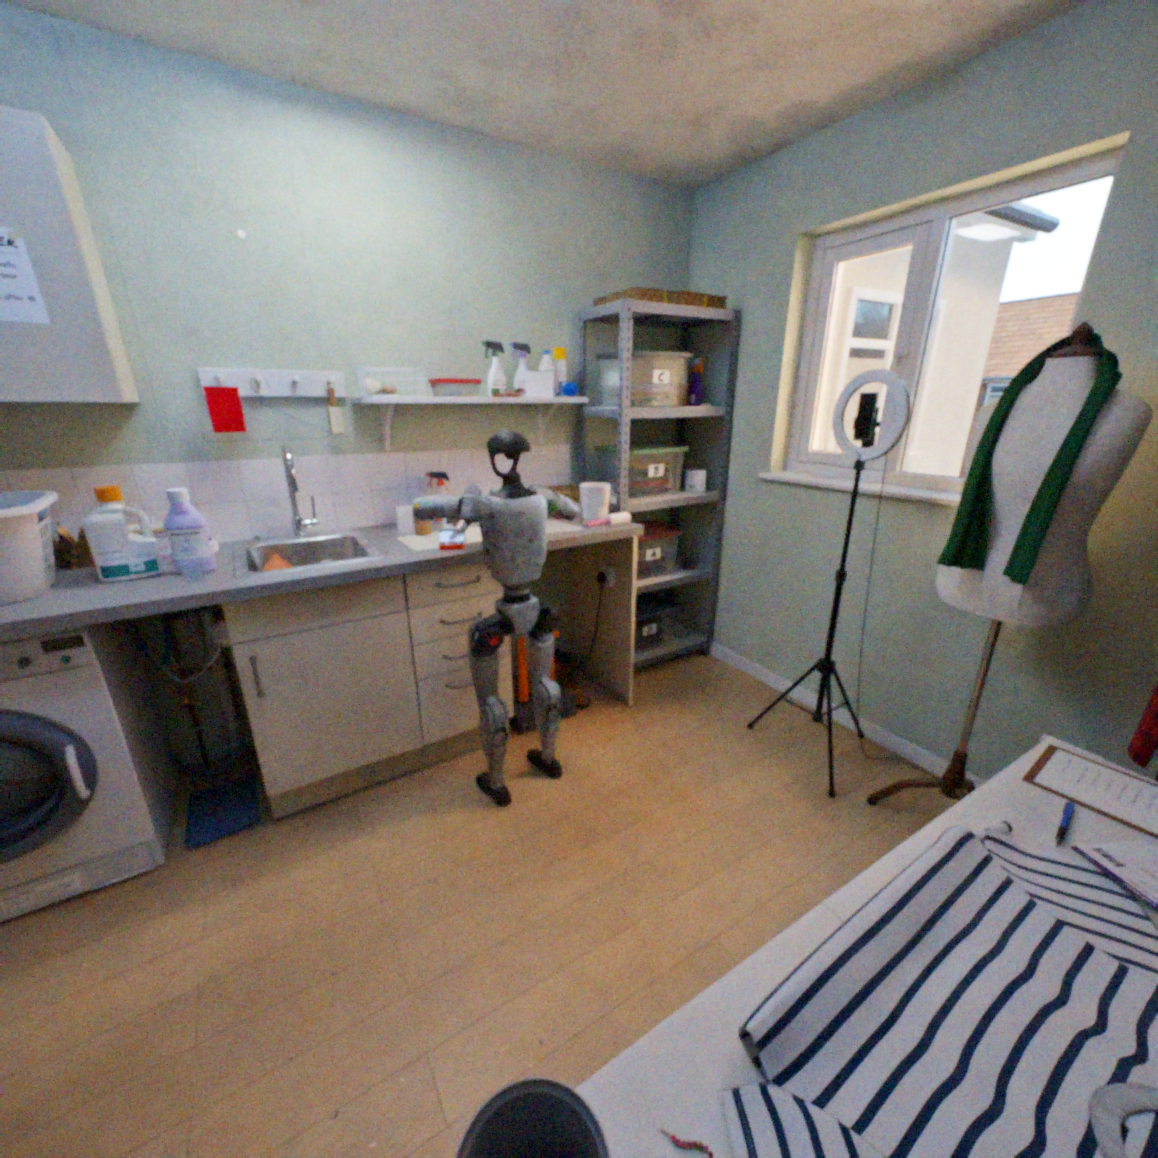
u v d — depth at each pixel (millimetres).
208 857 1754
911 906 686
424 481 2311
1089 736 1704
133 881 1673
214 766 2182
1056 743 1070
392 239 2038
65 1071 1215
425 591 1883
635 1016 1298
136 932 1516
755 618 2786
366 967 1412
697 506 3008
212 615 2038
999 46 1613
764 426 2531
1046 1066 551
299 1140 1095
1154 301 1435
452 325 2232
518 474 1678
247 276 1847
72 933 1518
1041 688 1787
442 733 2081
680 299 2339
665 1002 1328
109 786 1576
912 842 832
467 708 2109
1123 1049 567
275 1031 1277
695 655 3092
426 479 2314
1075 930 690
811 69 1707
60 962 1442
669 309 2312
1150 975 640
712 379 2754
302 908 1575
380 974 1395
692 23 1493
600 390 2681
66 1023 1305
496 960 1426
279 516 2090
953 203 1861
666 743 2306
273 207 1834
